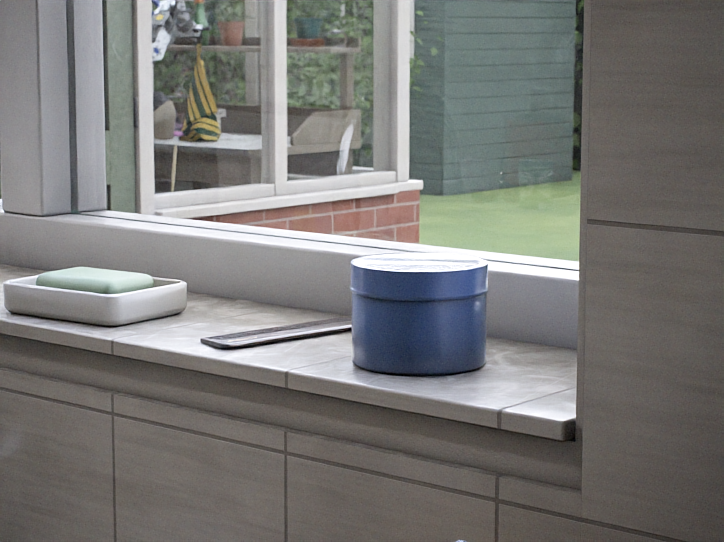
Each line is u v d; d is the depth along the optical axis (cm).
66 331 109.5
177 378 104.2
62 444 110.9
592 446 83.5
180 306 115.3
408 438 92.4
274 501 98.5
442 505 90.2
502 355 101.4
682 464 80.2
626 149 80.3
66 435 110.5
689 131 78.0
